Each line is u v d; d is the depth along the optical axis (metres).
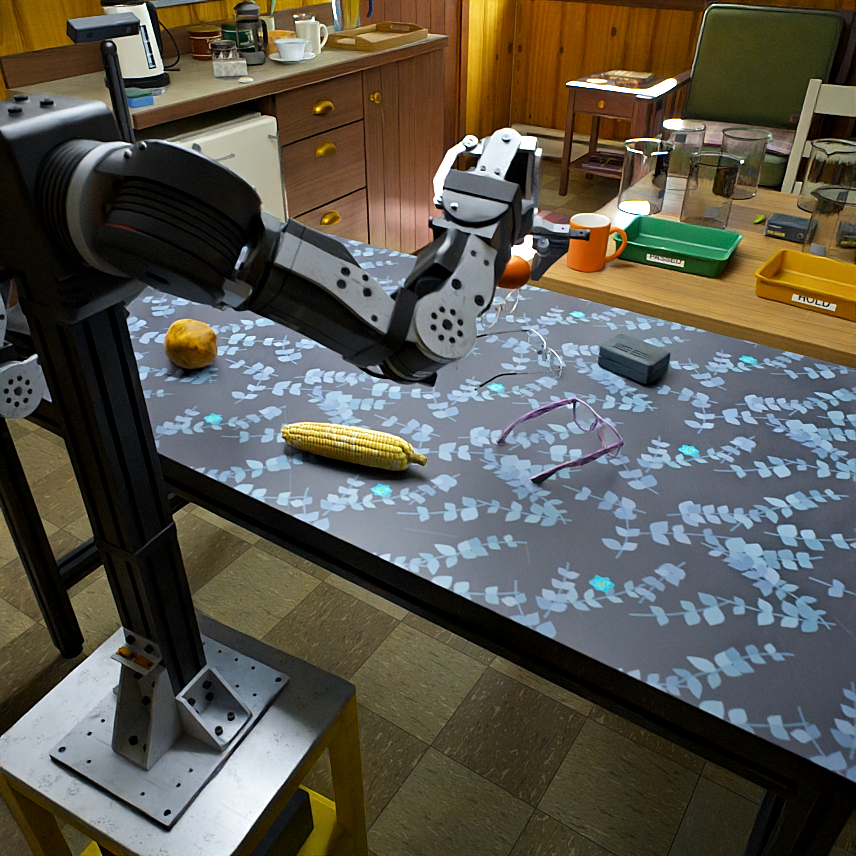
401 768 1.515
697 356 1.267
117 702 0.988
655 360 1.179
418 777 1.500
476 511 0.955
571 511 0.955
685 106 3.897
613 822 1.428
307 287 0.621
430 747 1.552
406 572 0.877
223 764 1.004
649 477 1.010
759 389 1.184
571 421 1.114
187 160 0.567
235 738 1.023
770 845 0.783
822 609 0.827
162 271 0.579
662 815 1.439
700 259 1.565
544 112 4.663
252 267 0.603
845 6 3.635
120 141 0.669
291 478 1.008
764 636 0.797
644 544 0.908
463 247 0.695
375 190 3.006
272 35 2.749
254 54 2.531
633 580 0.861
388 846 1.393
